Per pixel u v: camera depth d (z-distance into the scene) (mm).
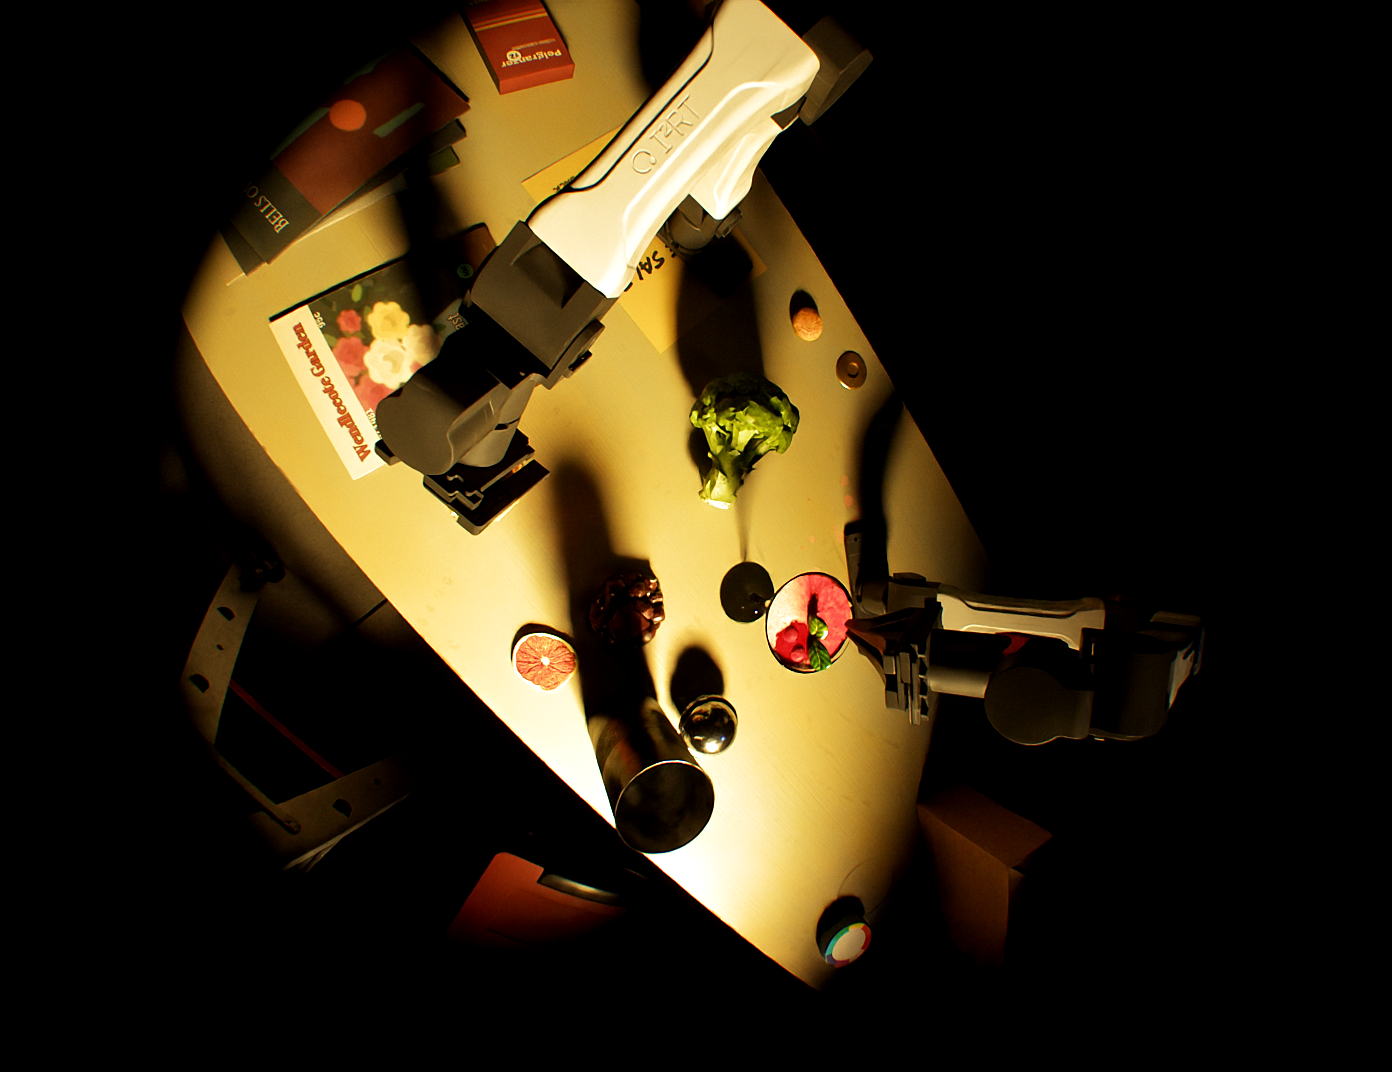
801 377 730
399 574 549
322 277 509
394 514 546
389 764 924
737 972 1566
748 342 698
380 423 290
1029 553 2005
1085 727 298
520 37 548
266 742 1076
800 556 735
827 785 763
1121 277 1201
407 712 1205
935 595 622
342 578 1149
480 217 569
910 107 1757
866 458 774
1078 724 298
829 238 1624
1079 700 298
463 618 575
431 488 386
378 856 1170
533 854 868
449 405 272
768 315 709
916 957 861
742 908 715
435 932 1216
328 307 510
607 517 633
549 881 850
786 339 720
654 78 640
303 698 1114
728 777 701
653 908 988
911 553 810
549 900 855
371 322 527
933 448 1797
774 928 738
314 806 665
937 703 841
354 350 522
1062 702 304
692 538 674
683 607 672
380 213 528
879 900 814
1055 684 307
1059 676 314
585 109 608
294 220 483
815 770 754
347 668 1154
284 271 493
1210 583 1999
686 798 524
